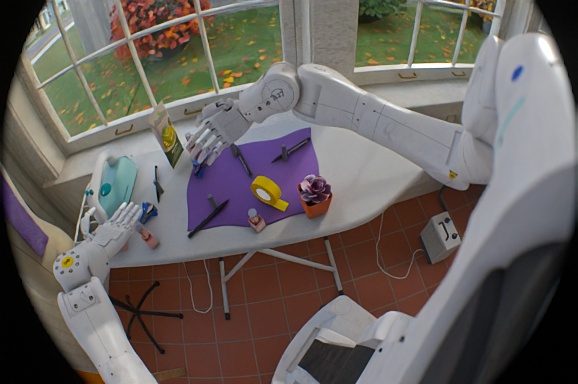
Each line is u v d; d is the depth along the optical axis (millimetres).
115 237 432
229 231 600
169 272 1395
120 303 952
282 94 470
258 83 490
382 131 435
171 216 630
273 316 1235
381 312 1198
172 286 1340
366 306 1231
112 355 222
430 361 98
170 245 578
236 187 676
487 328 68
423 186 1541
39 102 683
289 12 769
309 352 685
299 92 496
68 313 229
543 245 61
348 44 750
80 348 791
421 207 1574
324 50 754
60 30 545
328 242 1462
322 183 569
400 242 1442
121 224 486
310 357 662
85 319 240
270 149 750
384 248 1430
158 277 1371
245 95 501
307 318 1219
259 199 650
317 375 496
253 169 709
